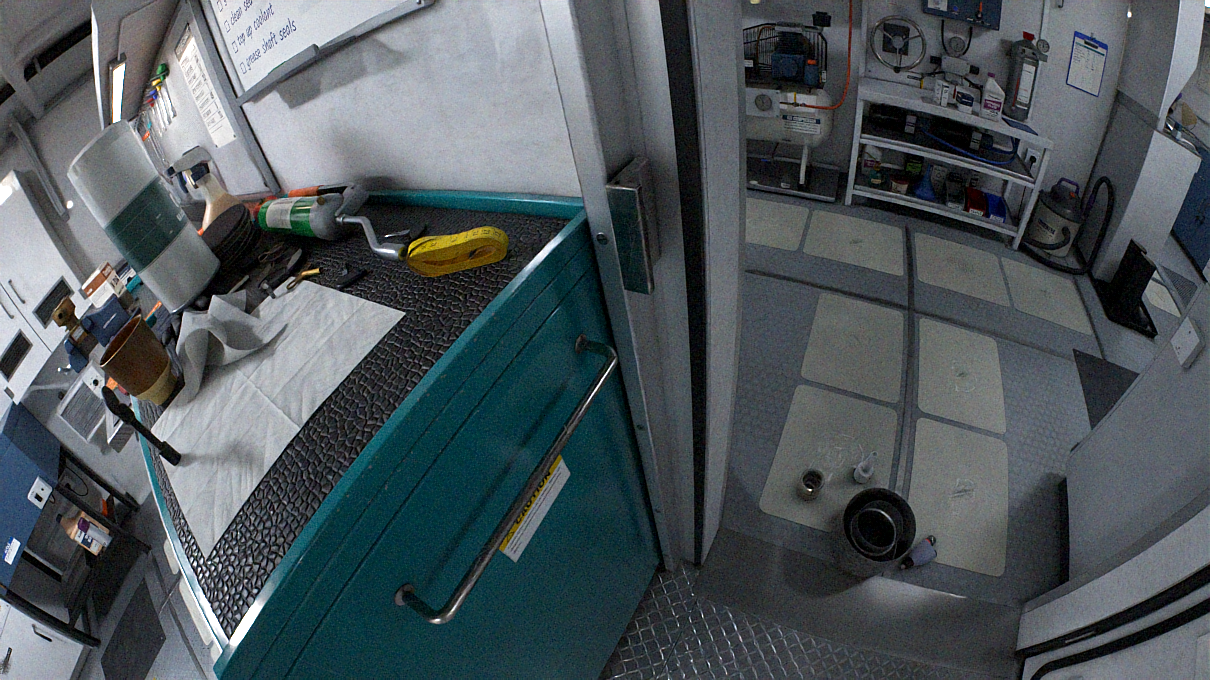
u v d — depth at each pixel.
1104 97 1.091
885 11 1.562
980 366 1.303
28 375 0.701
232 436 0.274
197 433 0.284
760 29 1.825
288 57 0.402
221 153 0.700
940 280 1.636
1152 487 0.475
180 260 0.405
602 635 0.752
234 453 0.261
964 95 1.423
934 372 1.331
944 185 1.904
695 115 0.285
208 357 0.346
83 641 0.725
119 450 0.455
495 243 0.354
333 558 0.205
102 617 0.903
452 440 0.284
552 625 0.518
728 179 0.380
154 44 0.485
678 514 0.861
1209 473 0.293
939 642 0.771
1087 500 0.737
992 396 1.209
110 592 1.011
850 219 2.028
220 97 0.561
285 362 0.326
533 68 0.315
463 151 0.421
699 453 0.619
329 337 0.338
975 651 0.718
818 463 1.204
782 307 1.668
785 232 2.010
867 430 1.242
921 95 1.653
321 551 0.197
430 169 0.465
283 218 0.489
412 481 0.256
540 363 0.357
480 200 0.439
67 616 0.723
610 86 0.281
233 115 0.549
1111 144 1.172
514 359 0.327
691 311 0.425
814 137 1.982
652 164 0.335
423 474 0.264
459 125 0.396
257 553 0.202
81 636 0.701
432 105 0.390
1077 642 0.508
